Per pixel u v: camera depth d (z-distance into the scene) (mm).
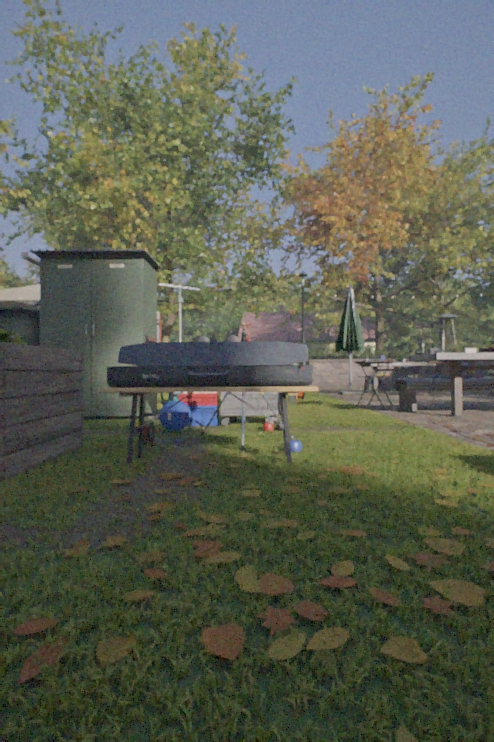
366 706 617
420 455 2397
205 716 587
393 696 635
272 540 1227
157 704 623
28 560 1106
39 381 2193
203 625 817
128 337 4277
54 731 568
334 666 686
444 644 755
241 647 718
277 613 821
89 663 712
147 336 4373
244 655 711
